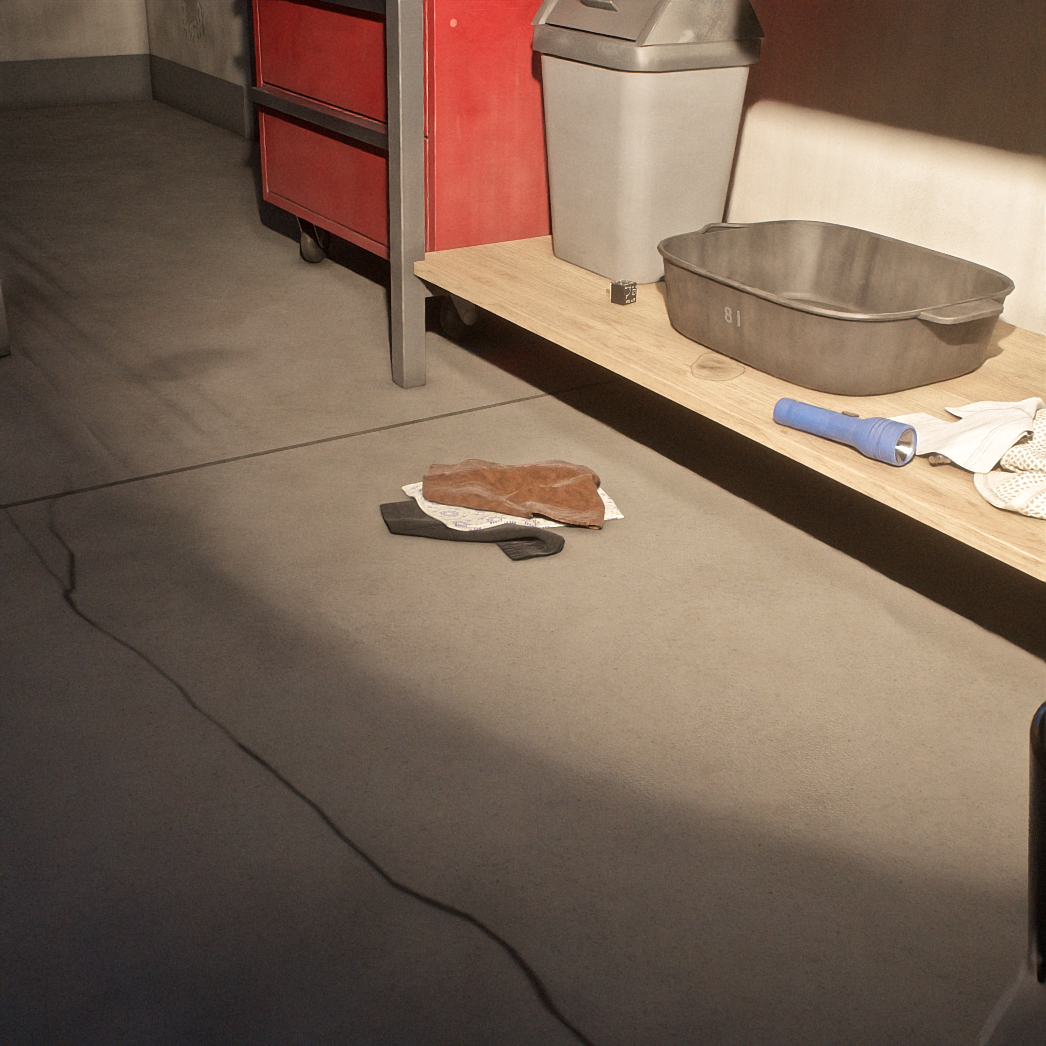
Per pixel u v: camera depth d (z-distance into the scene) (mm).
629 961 1114
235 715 1412
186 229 3133
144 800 1285
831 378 1672
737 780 1332
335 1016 1055
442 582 1674
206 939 1125
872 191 2166
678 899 1180
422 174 2134
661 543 1780
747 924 1155
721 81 2008
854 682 1493
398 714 1420
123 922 1141
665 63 1931
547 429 2116
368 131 2353
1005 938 1146
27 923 1137
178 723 1397
